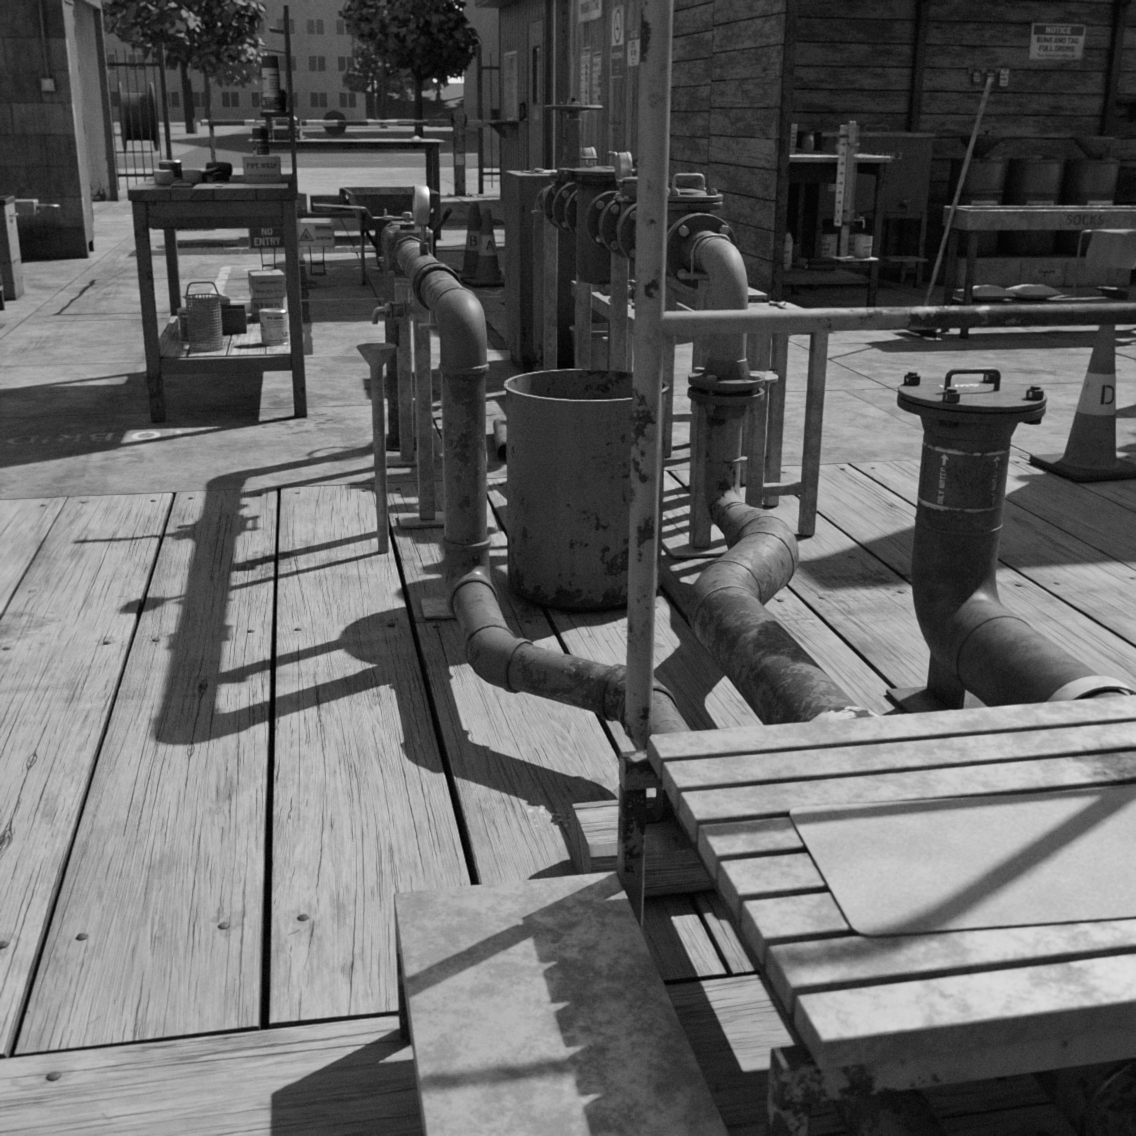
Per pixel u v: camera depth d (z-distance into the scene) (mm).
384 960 1883
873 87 9305
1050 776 1555
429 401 3747
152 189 4802
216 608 3202
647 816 2058
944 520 2524
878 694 2756
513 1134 1283
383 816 2267
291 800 2315
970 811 1470
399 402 4440
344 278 9416
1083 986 1180
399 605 3232
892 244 9693
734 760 1590
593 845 1988
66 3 10268
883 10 9151
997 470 2491
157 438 4834
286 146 11717
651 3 1375
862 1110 1359
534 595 3206
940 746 1628
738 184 7643
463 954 1558
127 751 2488
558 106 4861
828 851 1389
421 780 2390
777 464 4009
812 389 3635
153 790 2346
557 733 2573
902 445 4814
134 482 4266
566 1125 1295
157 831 2213
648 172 1429
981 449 2465
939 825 1441
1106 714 1718
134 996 1800
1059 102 9594
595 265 4551
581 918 1630
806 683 2209
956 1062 1155
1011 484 4326
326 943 1919
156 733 2561
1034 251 9287
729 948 1916
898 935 1253
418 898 1668
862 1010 1148
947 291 7226
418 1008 1463
